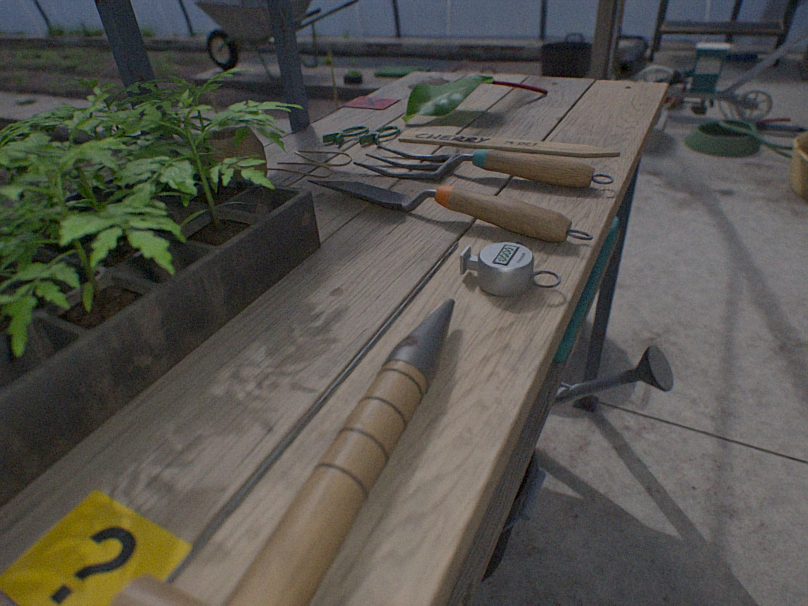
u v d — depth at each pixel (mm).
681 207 2145
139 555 267
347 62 5267
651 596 946
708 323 1546
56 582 258
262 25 4331
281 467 308
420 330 354
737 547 1006
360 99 951
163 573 258
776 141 2650
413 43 5486
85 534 279
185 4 6878
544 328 394
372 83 4239
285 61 786
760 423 1239
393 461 306
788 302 1598
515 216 491
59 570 263
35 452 308
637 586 962
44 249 427
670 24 4124
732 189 2245
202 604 223
